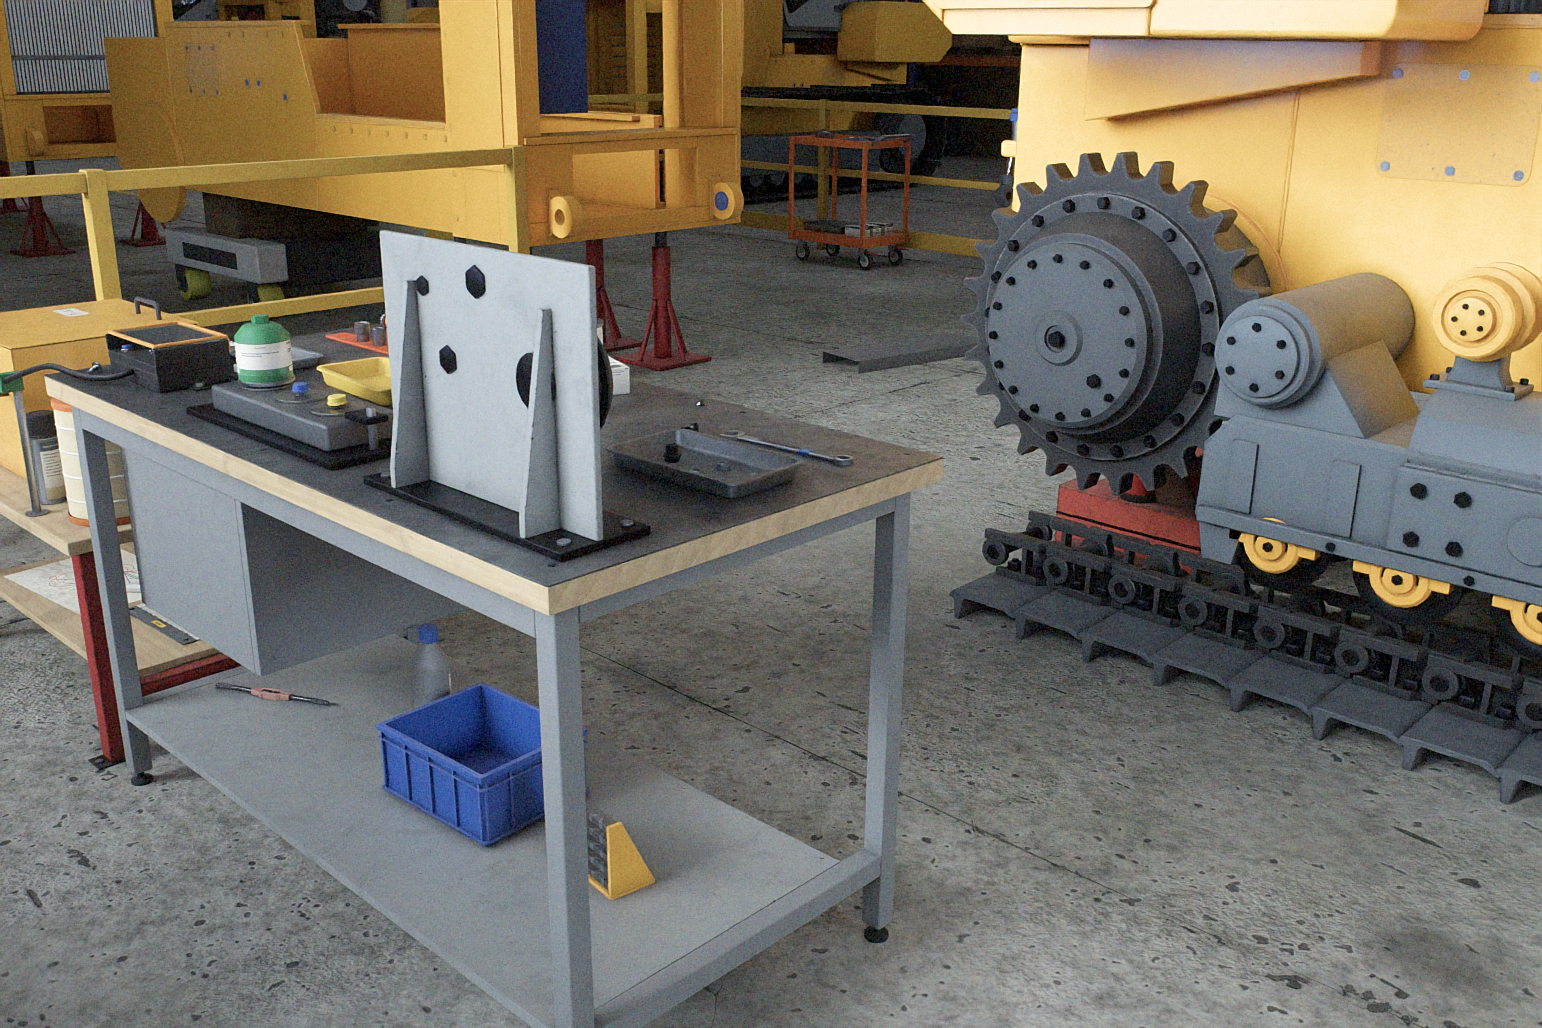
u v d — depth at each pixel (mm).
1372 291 3369
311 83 6767
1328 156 3534
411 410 1969
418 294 1930
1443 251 3396
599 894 2276
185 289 8331
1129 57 3716
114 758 3024
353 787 2591
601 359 1757
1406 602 3086
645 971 2088
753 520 1911
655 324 6823
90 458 2709
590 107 13427
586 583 1711
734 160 6547
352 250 8079
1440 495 2959
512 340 1803
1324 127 3524
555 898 1871
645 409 2466
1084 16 3247
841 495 2038
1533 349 3306
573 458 1770
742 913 2230
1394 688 3222
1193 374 3454
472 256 1822
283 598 2522
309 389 2330
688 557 1832
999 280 3657
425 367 1959
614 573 1741
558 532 1810
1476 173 3303
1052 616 3663
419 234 8296
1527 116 3201
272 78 6979
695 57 6628
